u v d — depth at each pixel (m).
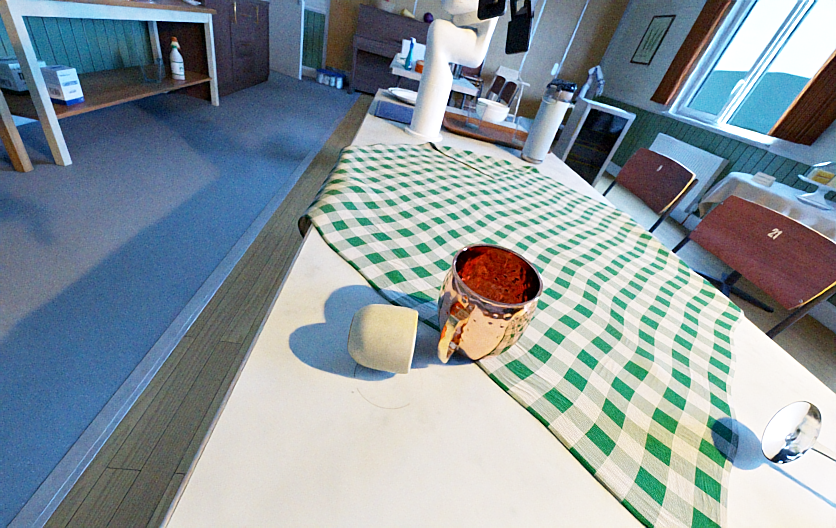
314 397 0.279
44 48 2.066
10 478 0.738
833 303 2.397
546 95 1.038
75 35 2.245
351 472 0.240
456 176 0.831
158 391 0.960
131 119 2.446
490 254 0.356
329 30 5.205
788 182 2.795
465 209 0.676
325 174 2.475
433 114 1.019
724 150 3.371
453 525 0.229
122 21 2.593
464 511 0.237
